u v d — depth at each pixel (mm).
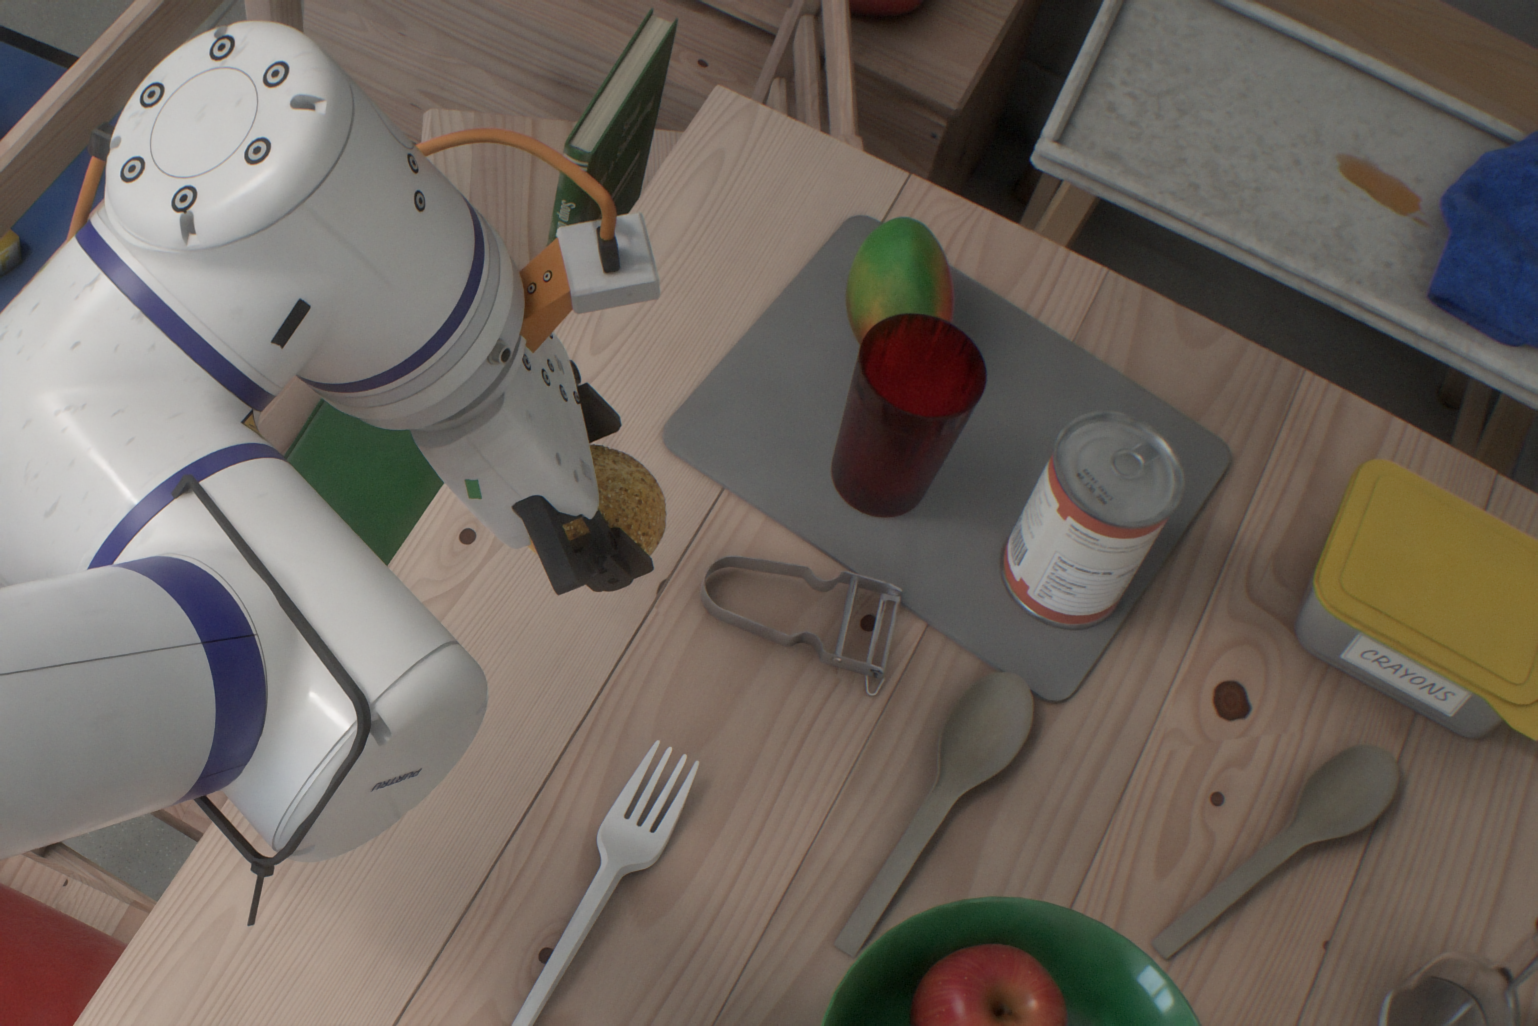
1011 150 2461
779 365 1403
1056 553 1270
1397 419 1400
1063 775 1280
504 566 1338
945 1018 1125
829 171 1480
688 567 1339
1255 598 1336
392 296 901
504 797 1270
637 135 1880
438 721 843
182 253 861
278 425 1733
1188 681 1309
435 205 906
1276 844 1248
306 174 842
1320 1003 1217
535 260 980
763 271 1441
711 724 1292
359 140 860
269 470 873
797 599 1330
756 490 1360
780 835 1261
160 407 876
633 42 1813
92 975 1466
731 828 1263
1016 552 1310
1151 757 1286
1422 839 1263
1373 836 1264
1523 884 1250
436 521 1351
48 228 2381
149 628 781
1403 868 1255
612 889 1237
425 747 855
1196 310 2365
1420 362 2343
